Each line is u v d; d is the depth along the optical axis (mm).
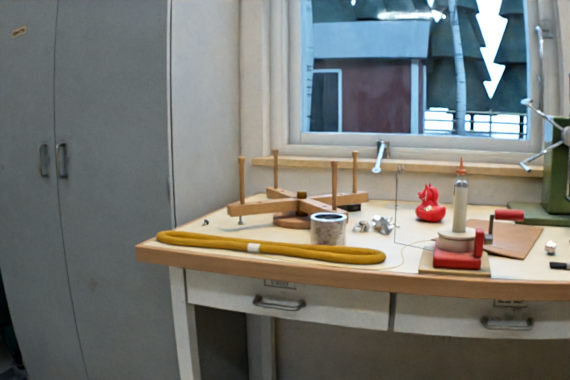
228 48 1519
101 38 1255
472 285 790
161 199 1265
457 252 849
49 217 1432
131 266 1340
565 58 1264
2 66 1429
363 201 1287
